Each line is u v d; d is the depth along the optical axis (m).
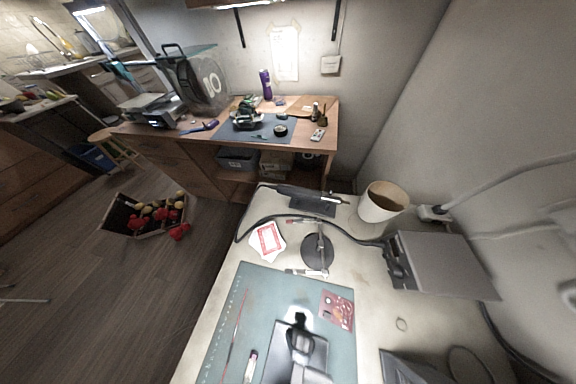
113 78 1.798
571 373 0.185
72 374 0.760
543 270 0.220
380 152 0.874
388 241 0.314
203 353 0.263
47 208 1.485
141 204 1.251
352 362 0.239
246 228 0.405
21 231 1.361
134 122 0.788
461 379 0.220
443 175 0.421
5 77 1.312
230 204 1.340
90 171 1.844
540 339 0.213
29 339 0.865
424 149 0.513
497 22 0.337
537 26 0.268
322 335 0.261
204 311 0.300
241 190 1.330
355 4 0.541
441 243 0.262
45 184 1.429
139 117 0.714
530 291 0.230
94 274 1.064
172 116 0.745
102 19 1.967
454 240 0.263
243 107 0.654
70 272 1.088
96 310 0.926
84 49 1.861
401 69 0.658
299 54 0.701
